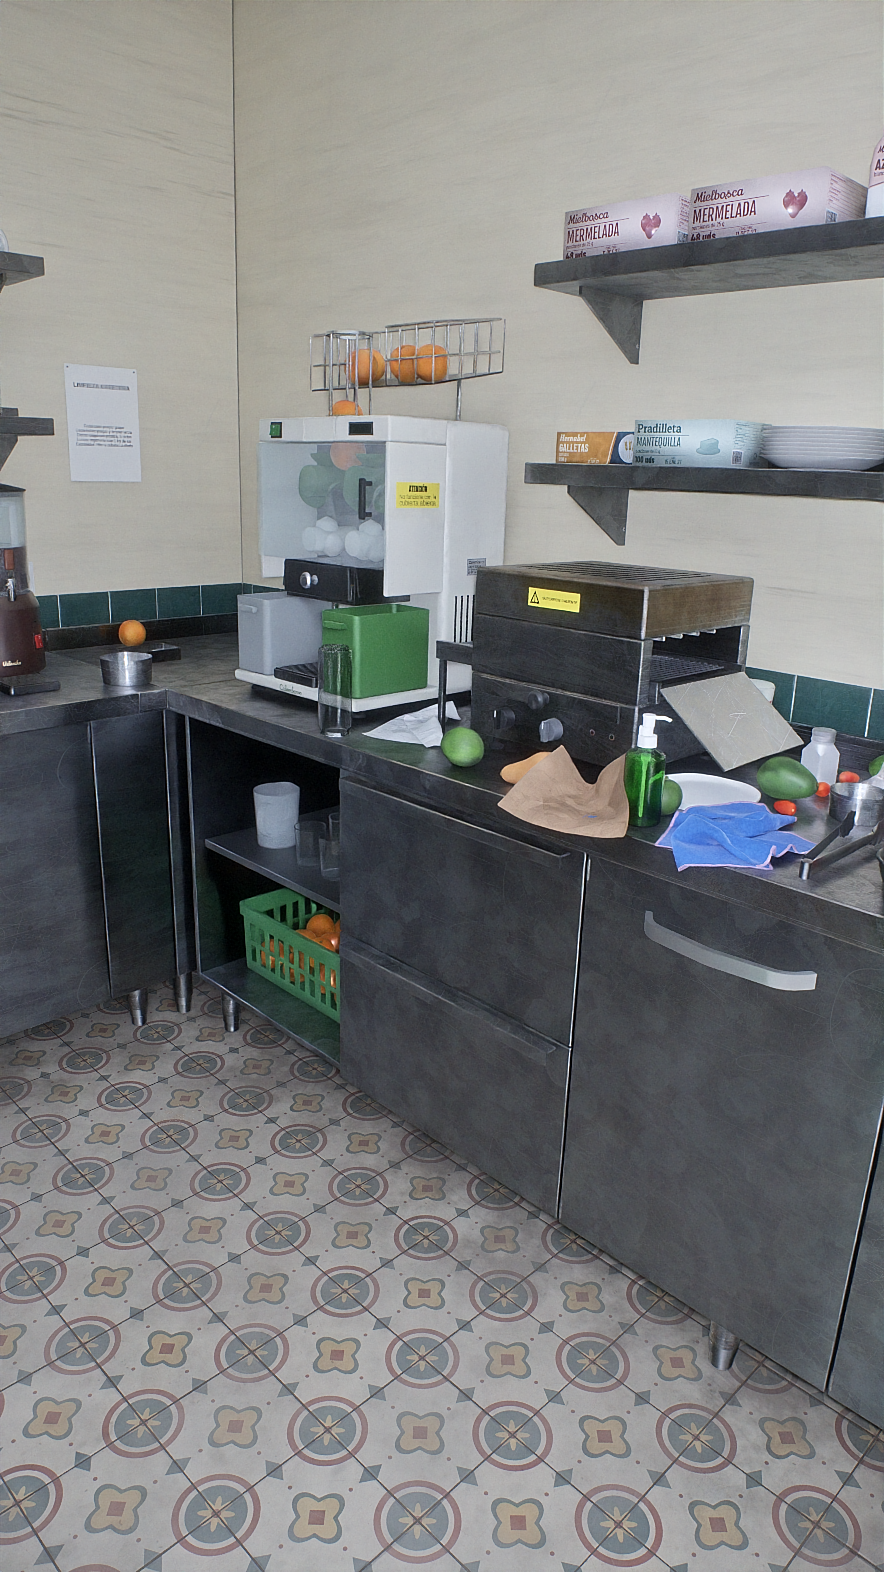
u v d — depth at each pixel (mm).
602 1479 1447
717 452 1738
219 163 2779
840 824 1451
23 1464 1434
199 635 3072
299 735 1990
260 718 2079
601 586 1626
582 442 1979
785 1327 1449
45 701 2167
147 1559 1311
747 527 1934
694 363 1945
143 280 2710
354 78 2428
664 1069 1522
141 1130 2202
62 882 2275
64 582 2757
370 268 2513
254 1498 1402
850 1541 1359
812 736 1728
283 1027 2323
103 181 2570
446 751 1761
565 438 2007
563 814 1545
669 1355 1667
